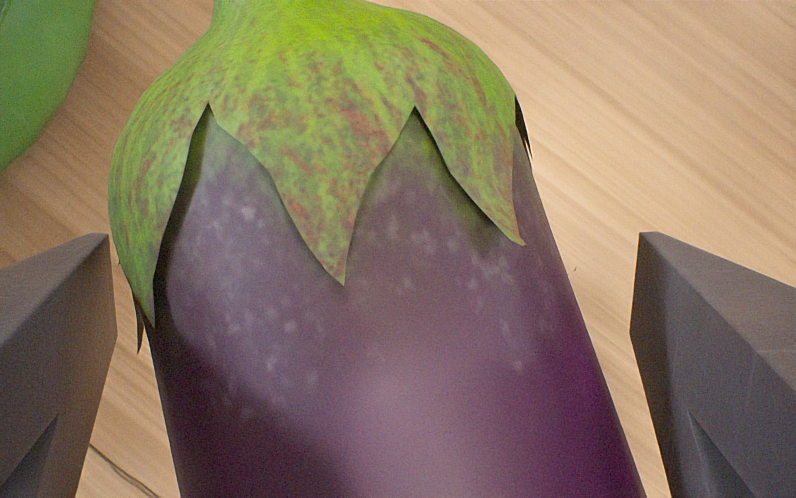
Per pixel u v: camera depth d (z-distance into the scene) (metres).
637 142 0.355
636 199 0.352
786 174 0.355
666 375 0.137
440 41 0.133
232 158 0.128
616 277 0.349
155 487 0.337
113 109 0.355
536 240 0.134
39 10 0.321
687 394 0.131
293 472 0.126
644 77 0.359
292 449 0.126
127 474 0.337
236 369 0.128
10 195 0.350
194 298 0.130
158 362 0.136
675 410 0.135
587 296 0.348
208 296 0.129
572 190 0.353
